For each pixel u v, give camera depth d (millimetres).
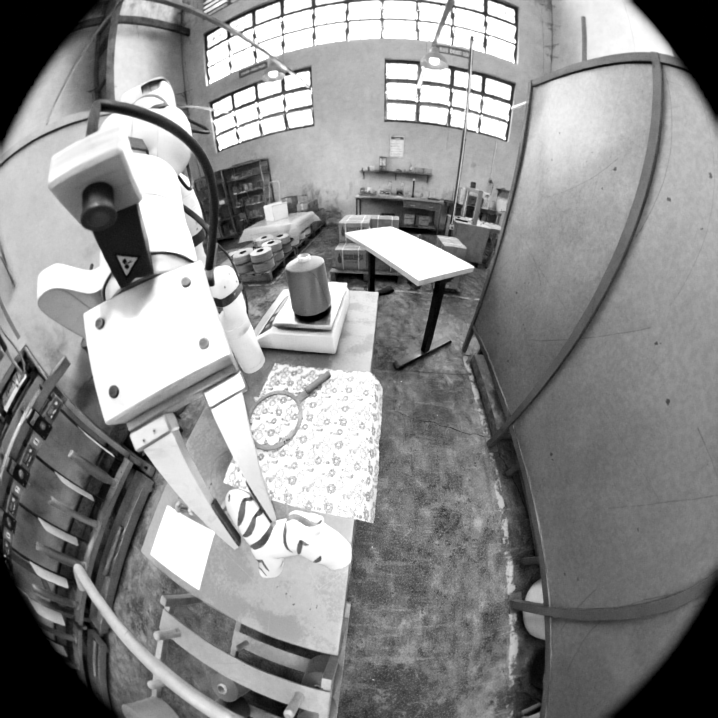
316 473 430
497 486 1029
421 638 543
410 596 691
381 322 2161
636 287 315
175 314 85
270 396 574
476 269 3285
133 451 1045
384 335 2014
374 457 497
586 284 531
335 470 435
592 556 310
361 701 328
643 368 296
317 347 665
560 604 332
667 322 213
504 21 1357
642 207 233
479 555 785
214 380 107
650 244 239
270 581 271
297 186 4721
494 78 2461
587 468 459
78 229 553
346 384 607
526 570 671
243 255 2720
